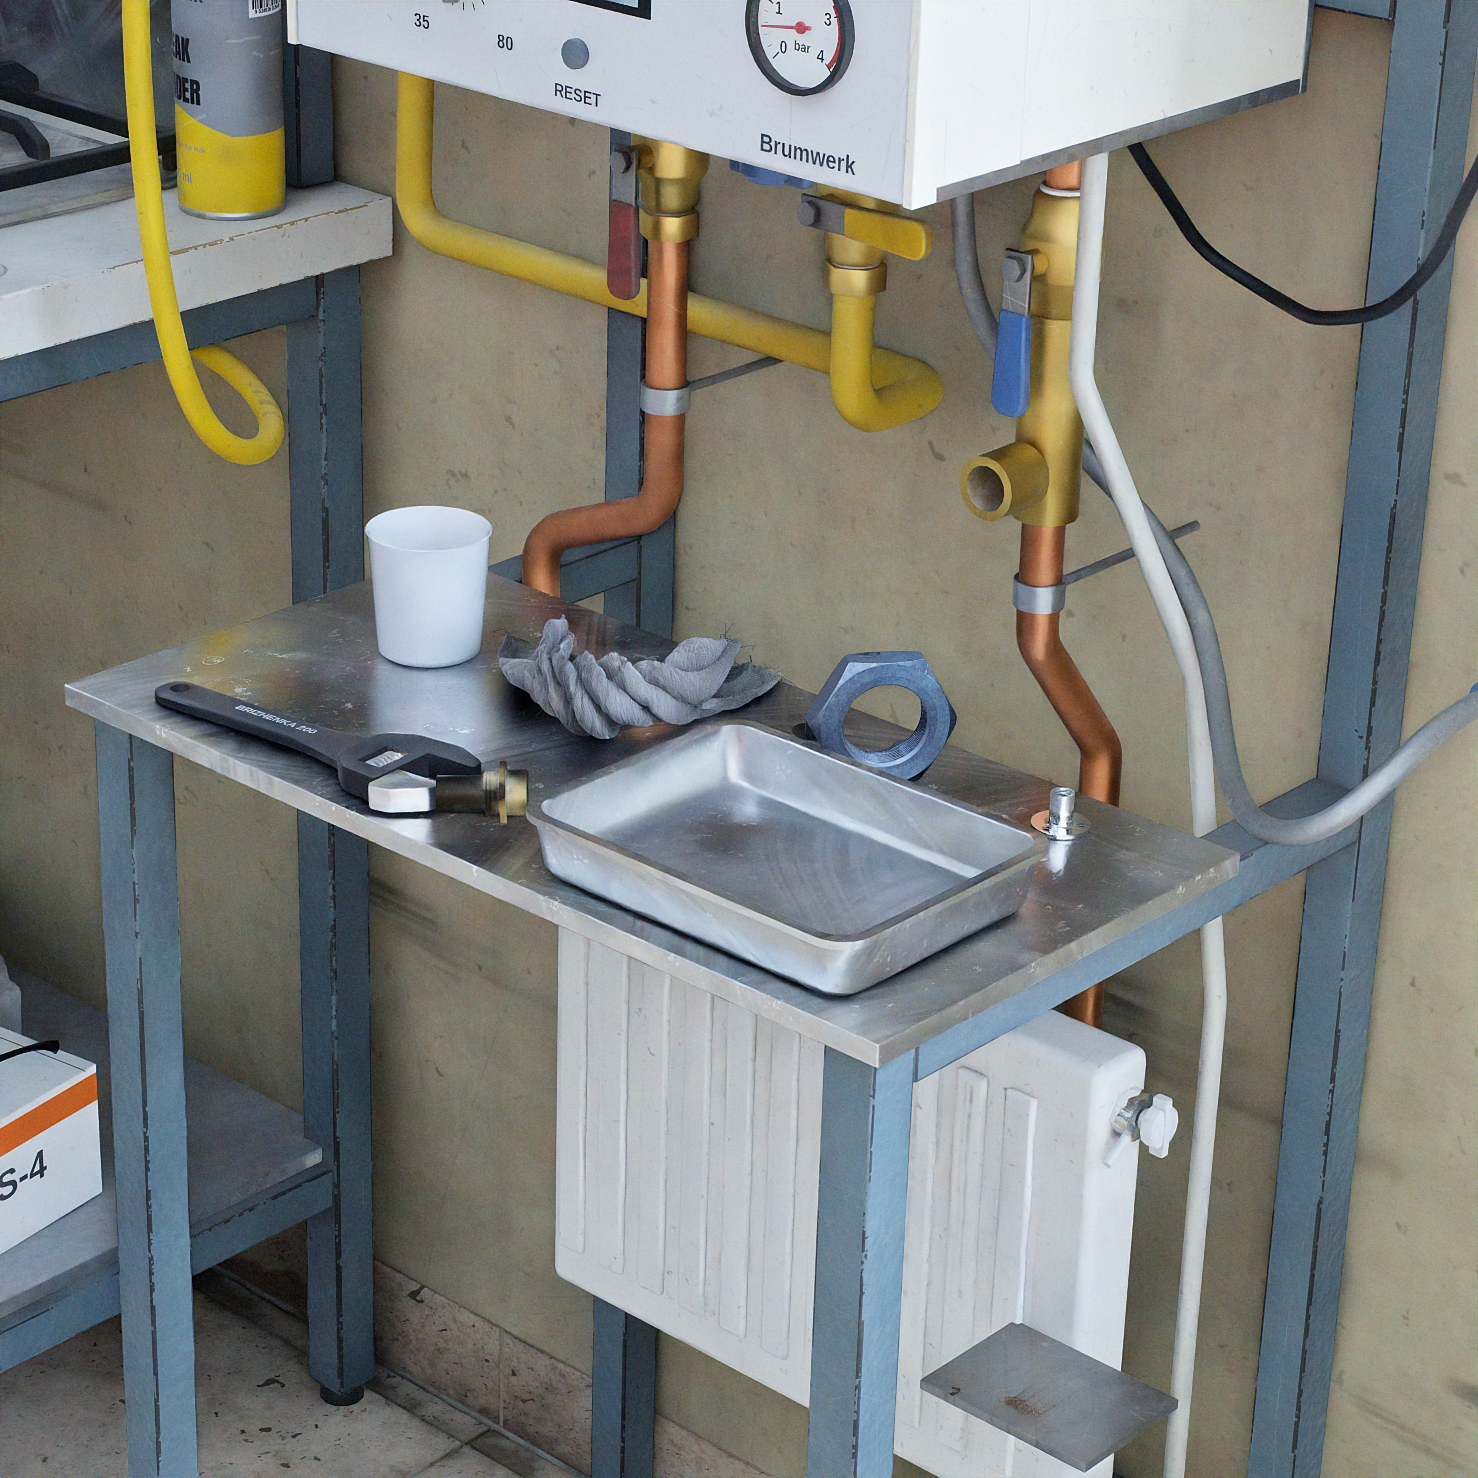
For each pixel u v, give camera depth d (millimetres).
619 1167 2232
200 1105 2633
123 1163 2090
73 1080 2467
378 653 2026
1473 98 1810
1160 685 2047
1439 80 1774
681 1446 2520
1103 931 1753
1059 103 1670
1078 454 1860
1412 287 1716
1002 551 2096
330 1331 2643
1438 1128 2007
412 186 2234
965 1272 2057
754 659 2254
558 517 2116
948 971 1705
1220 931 1956
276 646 2031
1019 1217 2017
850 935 1658
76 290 2165
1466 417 1865
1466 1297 2028
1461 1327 2036
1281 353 1929
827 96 1627
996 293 2045
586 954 2199
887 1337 1735
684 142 1693
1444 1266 2032
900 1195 1708
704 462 2234
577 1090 2237
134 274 2194
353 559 2416
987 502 1851
